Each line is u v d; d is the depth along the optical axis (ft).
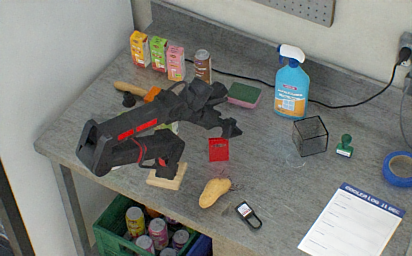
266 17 7.754
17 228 8.124
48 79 7.603
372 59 7.364
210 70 7.715
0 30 6.691
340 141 7.357
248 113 7.644
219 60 8.177
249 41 8.007
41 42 7.275
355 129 7.454
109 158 6.167
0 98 7.048
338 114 7.595
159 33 8.504
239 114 7.639
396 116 7.551
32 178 8.018
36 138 7.806
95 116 7.686
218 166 7.199
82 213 9.267
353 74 7.546
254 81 7.946
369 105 7.663
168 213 6.932
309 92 7.813
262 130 7.485
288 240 6.620
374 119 7.534
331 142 7.352
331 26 7.365
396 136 7.376
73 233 8.665
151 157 6.661
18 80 7.184
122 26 8.456
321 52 7.667
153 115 6.346
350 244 6.562
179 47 7.758
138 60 8.085
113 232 9.101
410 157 7.089
